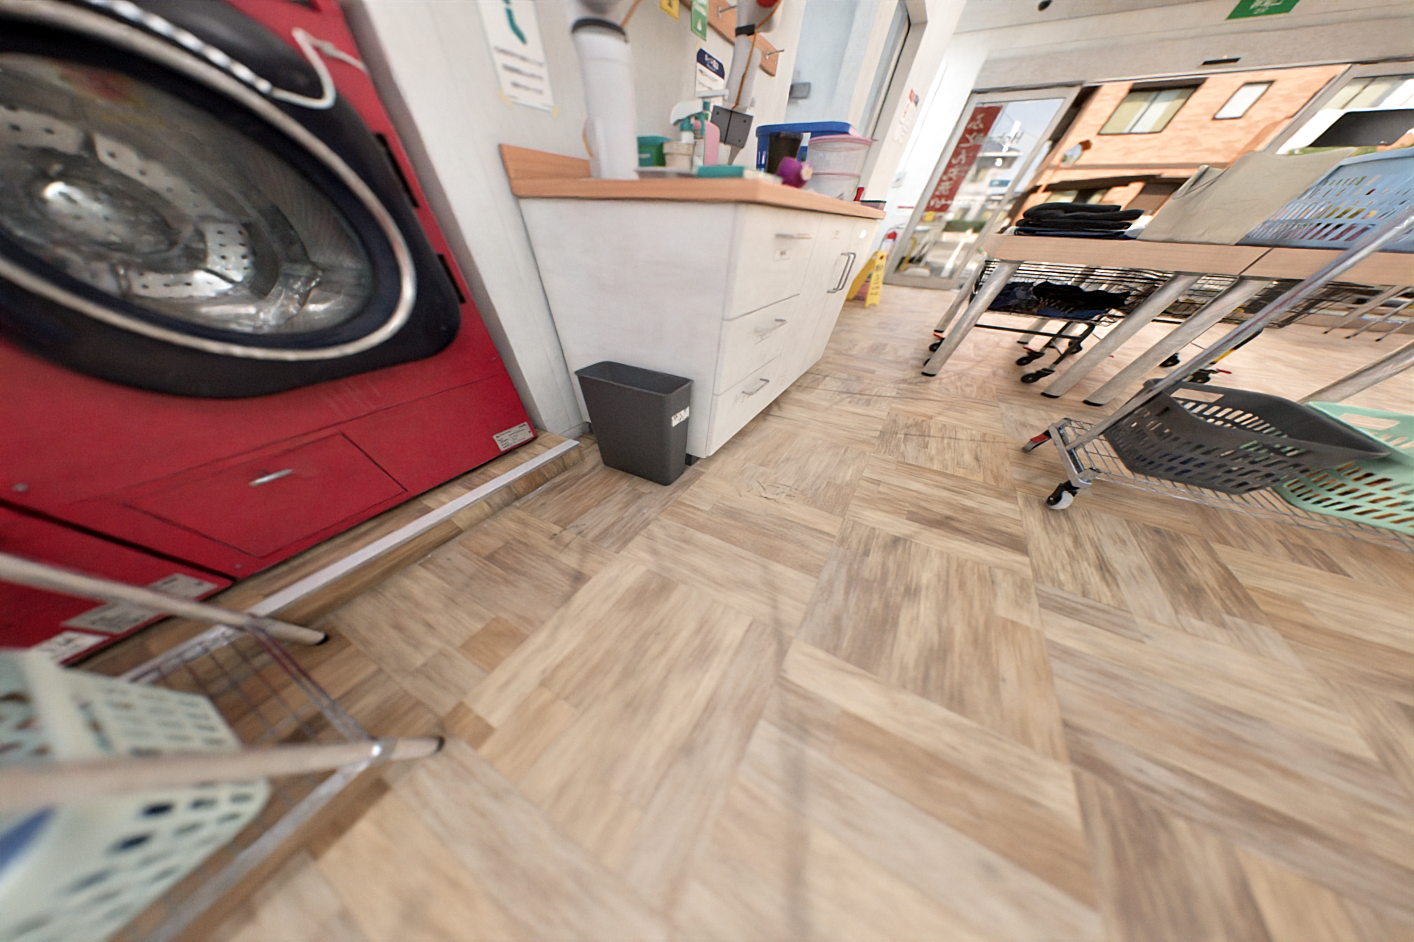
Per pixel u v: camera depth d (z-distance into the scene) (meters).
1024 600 0.768
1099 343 1.512
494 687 0.591
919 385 1.803
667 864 0.436
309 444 0.611
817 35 1.737
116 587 0.397
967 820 0.478
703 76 0.944
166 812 0.345
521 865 0.431
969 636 0.695
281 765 0.306
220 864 0.423
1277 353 2.594
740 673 0.623
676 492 1.028
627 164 0.662
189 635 0.561
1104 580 0.821
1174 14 2.769
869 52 1.658
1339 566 0.883
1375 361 1.222
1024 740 0.556
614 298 0.778
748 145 1.251
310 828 0.450
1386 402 1.843
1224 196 1.108
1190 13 2.739
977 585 0.796
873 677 0.626
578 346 0.953
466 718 0.553
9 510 0.410
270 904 0.400
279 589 0.634
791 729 0.557
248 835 0.443
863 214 1.049
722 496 1.021
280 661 0.477
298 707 0.557
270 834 0.346
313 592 0.641
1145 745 0.556
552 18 0.620
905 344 2.431
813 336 1.416
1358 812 0.499
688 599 0.741
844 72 1.699
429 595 0.727
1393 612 0.777
